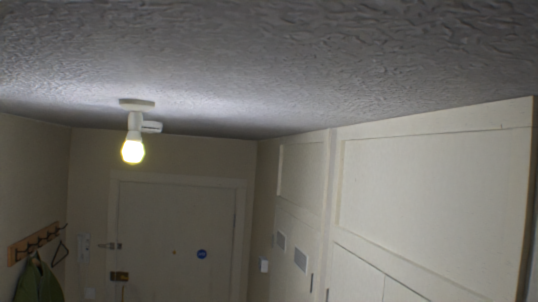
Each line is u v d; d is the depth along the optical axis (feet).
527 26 1.100
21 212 7.693
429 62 1.649
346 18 1.230
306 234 6.077
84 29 1.505
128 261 11.130
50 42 1.716
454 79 1.909
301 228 6.369
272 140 9.456
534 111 2.030
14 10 1.277
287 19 1.286
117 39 1.640
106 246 10.995
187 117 5.344
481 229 2.458
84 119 7.191
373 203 4.061
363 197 4.312
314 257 5.610
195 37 1.563
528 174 2.033
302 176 6.757
